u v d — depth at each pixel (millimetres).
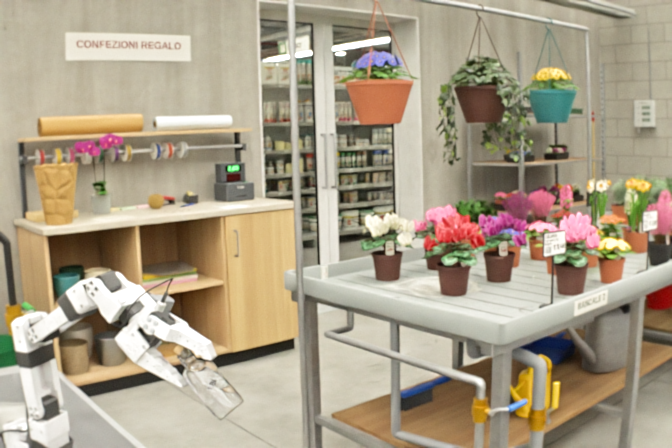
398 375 2211
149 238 4096
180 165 4217
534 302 2183
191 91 4222
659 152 6758
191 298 4133
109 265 3795
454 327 1910
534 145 6484
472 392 2718
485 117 2860
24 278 3554
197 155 4285
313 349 2567
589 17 7015
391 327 2193
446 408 2569
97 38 3803
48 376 913
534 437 1927
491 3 5955
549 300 2199
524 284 2445
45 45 3617
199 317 4077
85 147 3588
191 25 4180
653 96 6737
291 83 2301
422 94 5481
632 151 7007
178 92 4167
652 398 3089
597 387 2671
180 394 3433
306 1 4709
